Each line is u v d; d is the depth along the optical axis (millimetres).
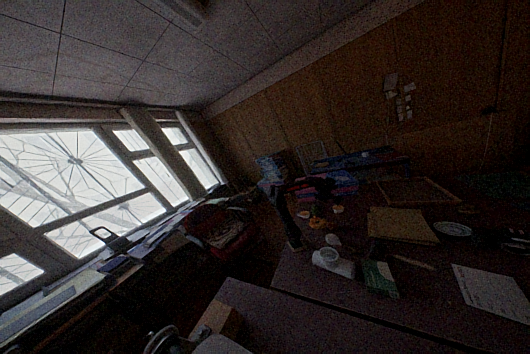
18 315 849
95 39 1011
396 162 1455
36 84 1211
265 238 1829
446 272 460
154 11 956
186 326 1111
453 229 579
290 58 1997
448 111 1703
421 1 1384
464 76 1526
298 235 699
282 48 1808
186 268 1585
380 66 1720
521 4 1219
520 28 1275
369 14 1541
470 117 1662
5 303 1077
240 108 2682
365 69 1782
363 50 1704
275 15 1289
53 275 1266
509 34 1309
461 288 410
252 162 3263
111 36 1025
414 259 525
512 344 308
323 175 1269
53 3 768
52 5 774
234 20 1208
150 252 1124
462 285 415
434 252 526
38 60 1027
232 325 450
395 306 421
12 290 1114
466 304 378
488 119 1613
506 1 1236
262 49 1704
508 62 1385
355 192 1036
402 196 871
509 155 1672
